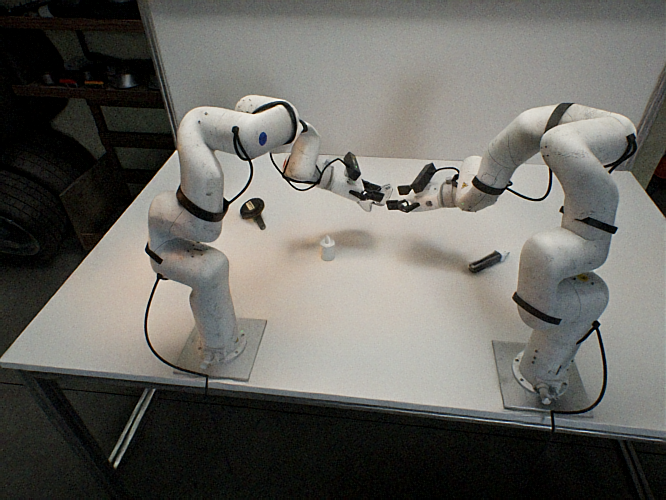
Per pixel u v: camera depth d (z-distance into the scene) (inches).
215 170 35.50
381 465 72.70
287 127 37.76
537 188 68.64
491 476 71.24
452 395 41.68
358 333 47.43
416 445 75.15
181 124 35.43
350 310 49.94
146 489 70.48
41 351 46.27
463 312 49.51
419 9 62.31
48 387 50.22
